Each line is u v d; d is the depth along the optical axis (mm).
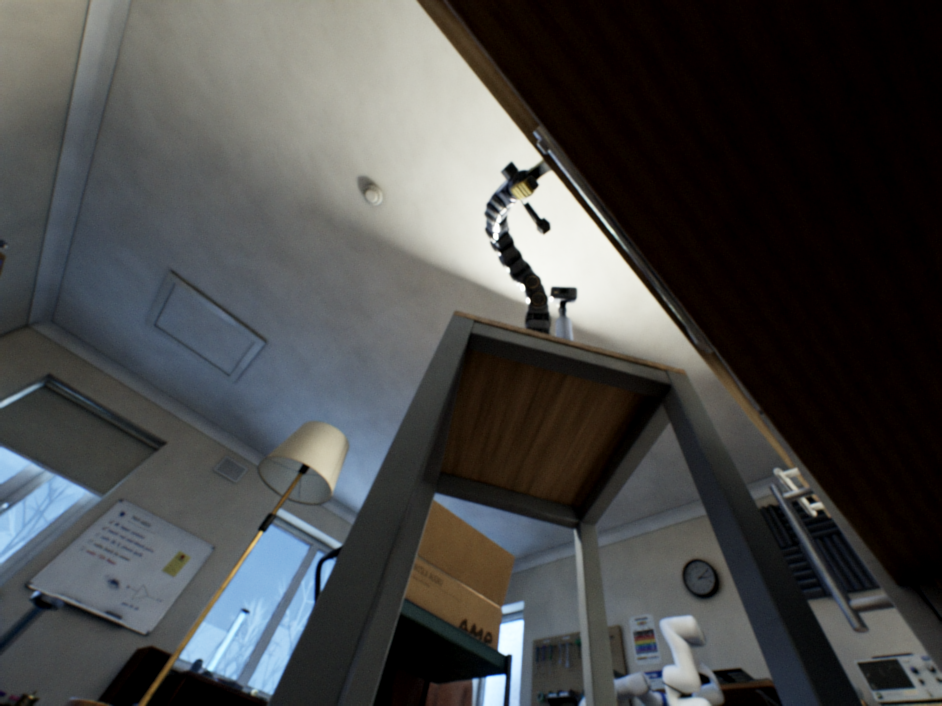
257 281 2443
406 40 1615
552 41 118
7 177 1933
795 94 116
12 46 1547
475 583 1196
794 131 121
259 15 1644
